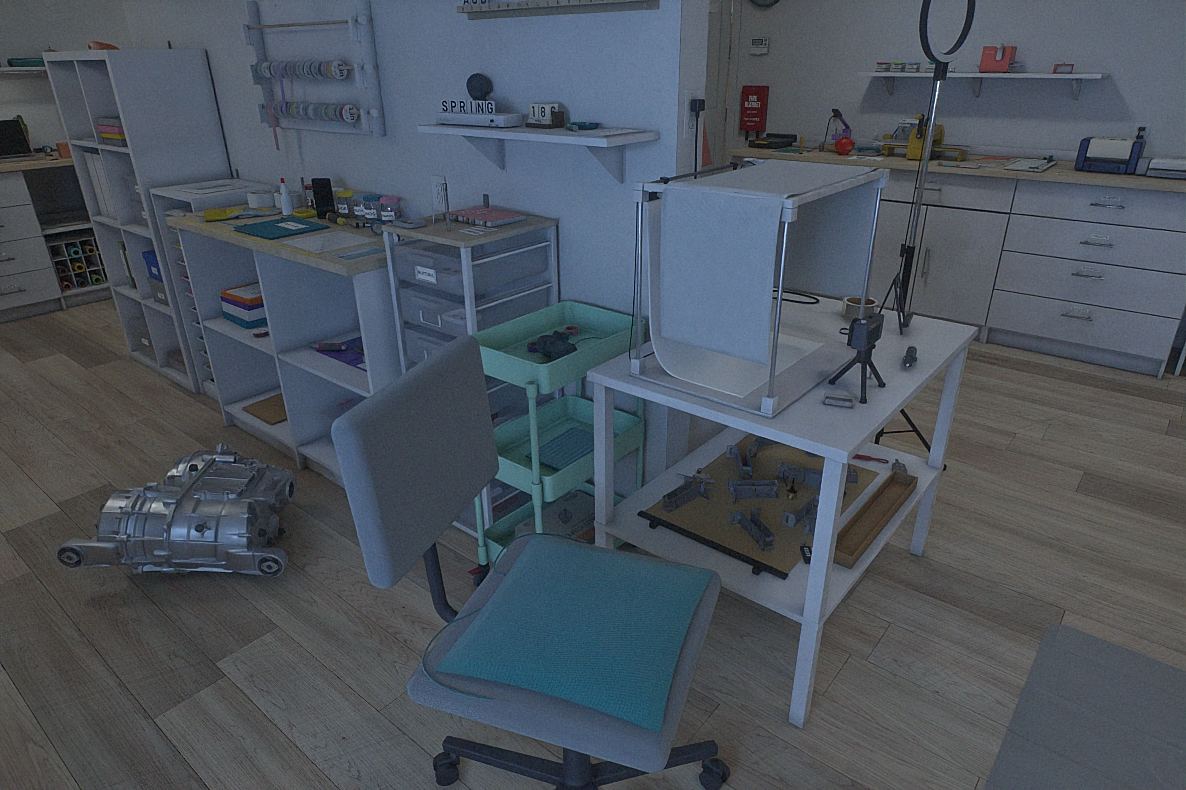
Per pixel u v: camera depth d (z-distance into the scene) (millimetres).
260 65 2796
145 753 1689
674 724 1123
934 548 2351
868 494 2059
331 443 2834
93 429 3181
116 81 2937
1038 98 3934
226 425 3192
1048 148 3980
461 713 1170
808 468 2116
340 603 2149
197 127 3211
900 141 4119
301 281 2647
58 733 1741
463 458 1342
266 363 3255
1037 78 3908
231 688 1862
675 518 1962
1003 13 3908
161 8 3298
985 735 1706
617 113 1937
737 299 1478
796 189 1445
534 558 1433
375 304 2218
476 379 1371
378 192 2717
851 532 1891
